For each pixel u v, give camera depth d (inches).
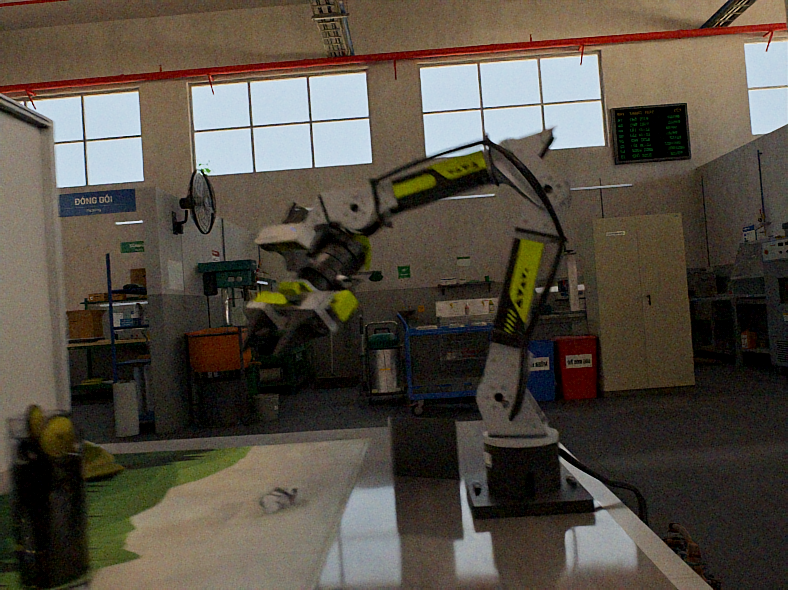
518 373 30.65
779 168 308.67
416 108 402.61
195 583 23.96
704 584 21.23
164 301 243.36
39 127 54.22
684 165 397.31
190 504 34.47
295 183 403.77
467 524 28.45
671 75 398.63
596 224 247.81
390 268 401.07
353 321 393.71
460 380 251.01
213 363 243.56
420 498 32.82
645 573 22.16
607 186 396.09
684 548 68.75
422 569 23.91
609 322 246.93
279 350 29.49
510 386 30.56
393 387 273.49
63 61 409.48
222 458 45.45
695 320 395.25
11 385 48.09
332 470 39.81
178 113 406.72
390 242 401.39
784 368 272.76
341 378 388.10
